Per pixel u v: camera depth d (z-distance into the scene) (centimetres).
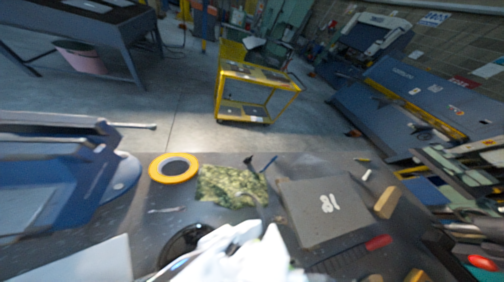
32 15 97.7
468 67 293.6
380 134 244.1
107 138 28.2
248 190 39.5
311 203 39.7
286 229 36.5
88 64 153.2
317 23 701.1
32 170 17.6
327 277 32.0
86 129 21.5
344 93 309.9
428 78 205.3
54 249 23.0
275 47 212.7
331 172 57.6
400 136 219.4
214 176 39.7
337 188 46.9
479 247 40.1
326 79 508.4
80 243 24.3
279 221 35.4
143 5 175.5
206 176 39.3
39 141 17.9
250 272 7.8
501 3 265.0
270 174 47.2
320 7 687.1
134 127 34.0
